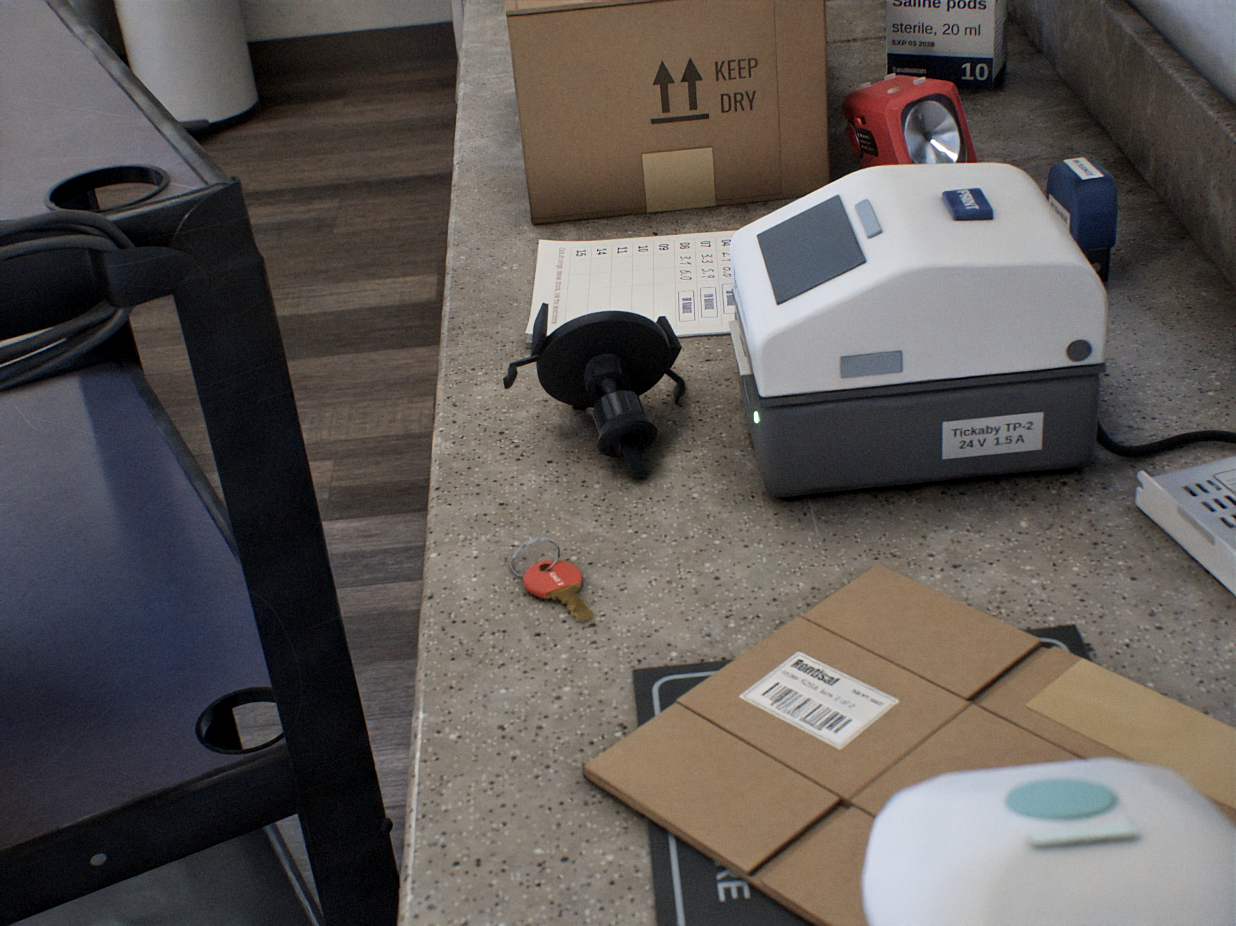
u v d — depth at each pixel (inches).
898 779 27.84
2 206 37.80
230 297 37.92
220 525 53.86
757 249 36.25
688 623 32.39
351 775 45.33
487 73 59.83
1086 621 31.43
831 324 33.20
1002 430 34.64
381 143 155.64
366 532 101.81
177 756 45.05
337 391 116.82
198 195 36.90
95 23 158.86
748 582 33.33
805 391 33.96
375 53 171.92
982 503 34.93
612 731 29.98
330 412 114.44
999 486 35.40
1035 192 35.97
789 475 34.94
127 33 158.07
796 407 34.21
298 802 45.04
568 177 47.86
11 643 49.97
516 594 33.65
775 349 33.42
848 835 26.88
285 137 159.05
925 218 34.44
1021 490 35.21
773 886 26.12
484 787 29.05
